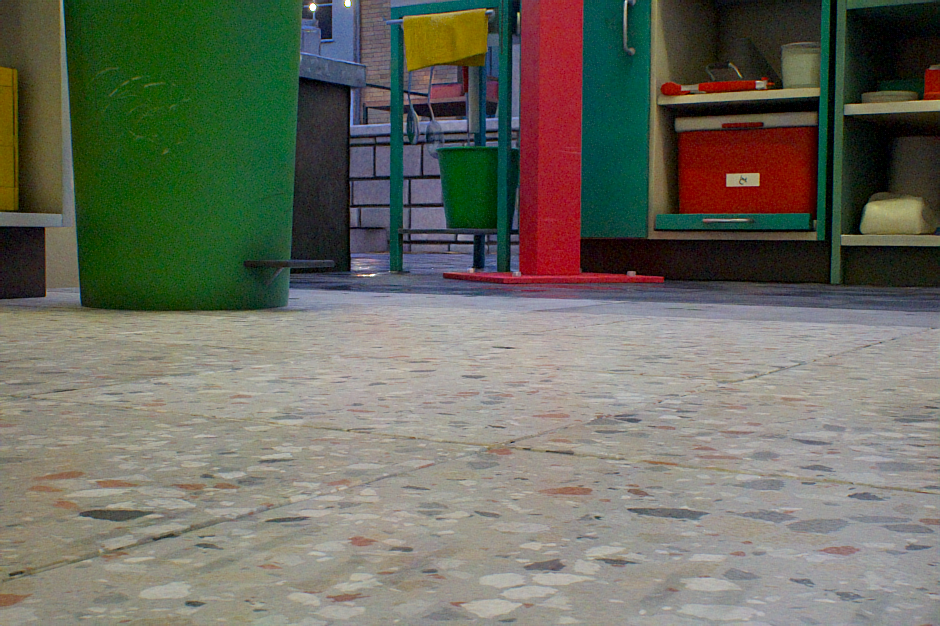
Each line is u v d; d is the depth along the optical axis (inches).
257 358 36.20
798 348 40.77
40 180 70.06
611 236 112.79
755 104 110.42
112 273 59.46
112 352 37.73
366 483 17.82
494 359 36.27
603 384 30.26
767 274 108.36
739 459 19.96
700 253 111.42
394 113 123.99
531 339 43.62
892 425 23.79
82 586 12.47
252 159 60.05
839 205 101.65
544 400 27.17
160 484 17.64
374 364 34.64
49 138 69.53
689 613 11.72
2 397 27.06
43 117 69.71
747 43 113.62
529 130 106.53
